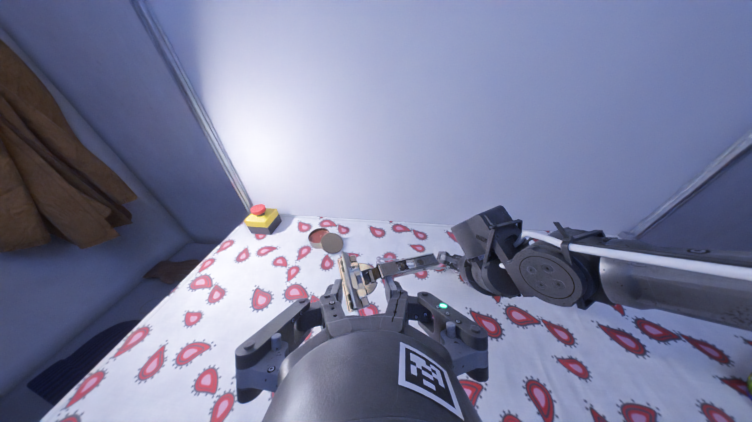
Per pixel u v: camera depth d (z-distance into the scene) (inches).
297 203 24.00
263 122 18.04
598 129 15.27
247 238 21.94
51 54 20.60
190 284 17.30
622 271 5.47
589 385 11.42
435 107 15.62
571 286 6.37
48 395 19.58
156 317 15.01
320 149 19.08
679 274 4.70
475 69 13.81
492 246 9.24
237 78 15.96
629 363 12.23
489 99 14.85
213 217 34.60
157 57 19.69
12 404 19.87
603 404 10.78
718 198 22.50
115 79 21.49
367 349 2.26
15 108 18.39
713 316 4.37
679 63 12.44
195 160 27.21
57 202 20.20
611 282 5.67
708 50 11.93
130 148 27.13
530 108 14.91
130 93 22.29
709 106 13.60
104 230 23.12
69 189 20.67
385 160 19.02
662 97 13.59
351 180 20.95
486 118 15.69
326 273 18.00
